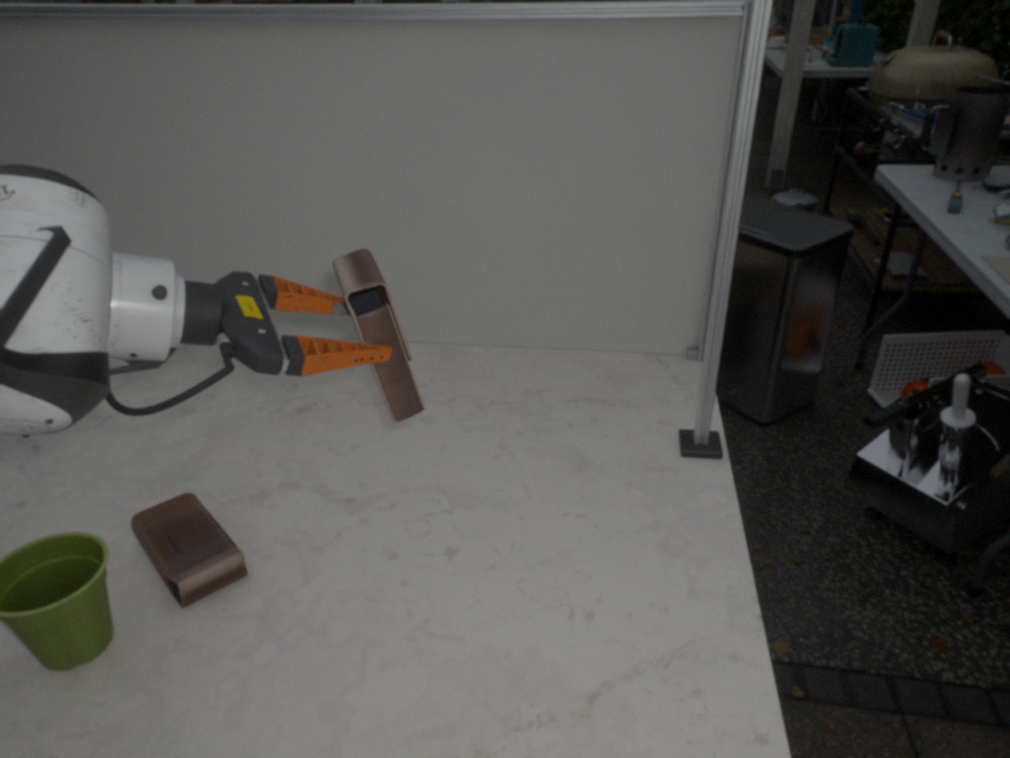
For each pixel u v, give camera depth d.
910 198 2.376
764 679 0.783
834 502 2.260
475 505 1.030
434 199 1.306
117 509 1.040
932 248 3.443
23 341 0.459
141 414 0.585
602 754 0.715
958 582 1.978
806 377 2.616
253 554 0.957
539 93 1.196
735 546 0.952
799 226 2.427
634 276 1.327
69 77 1.288
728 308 2.568
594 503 1.029
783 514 2.217
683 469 1.091
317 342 0.678
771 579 1.995
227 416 1.238
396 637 0.838
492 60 1.181
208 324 0.645
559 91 1.190
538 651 0.818
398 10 1.146
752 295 2.467
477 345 1.439
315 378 1.341
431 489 1.062
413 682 0.787
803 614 1.892
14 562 0.809
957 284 2.719
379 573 0.923
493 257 1.345
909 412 1.944
